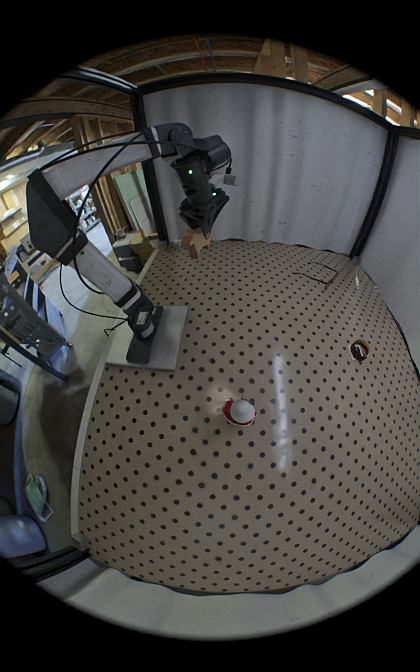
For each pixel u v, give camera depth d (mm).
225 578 132
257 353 459
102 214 1471
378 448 273
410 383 349
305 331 490
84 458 305
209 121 324
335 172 414
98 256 249
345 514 195
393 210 367
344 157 336
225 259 711
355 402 357
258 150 421
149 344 460
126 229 2024
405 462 218
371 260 618
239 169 517
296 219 660
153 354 454
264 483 282
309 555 145
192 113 295
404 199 281
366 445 287
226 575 139
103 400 398
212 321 525
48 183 99
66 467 821
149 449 333
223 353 464
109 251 2528
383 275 559
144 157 165
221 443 340
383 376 382
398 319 486
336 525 183
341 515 197
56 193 124
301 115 238
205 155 199
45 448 874
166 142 119
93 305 1762
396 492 175
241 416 252
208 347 476
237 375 428
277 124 304
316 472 279
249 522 231
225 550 189
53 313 1398
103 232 3238
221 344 479
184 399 400
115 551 160
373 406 340
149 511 247
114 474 292
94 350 1417
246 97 215
